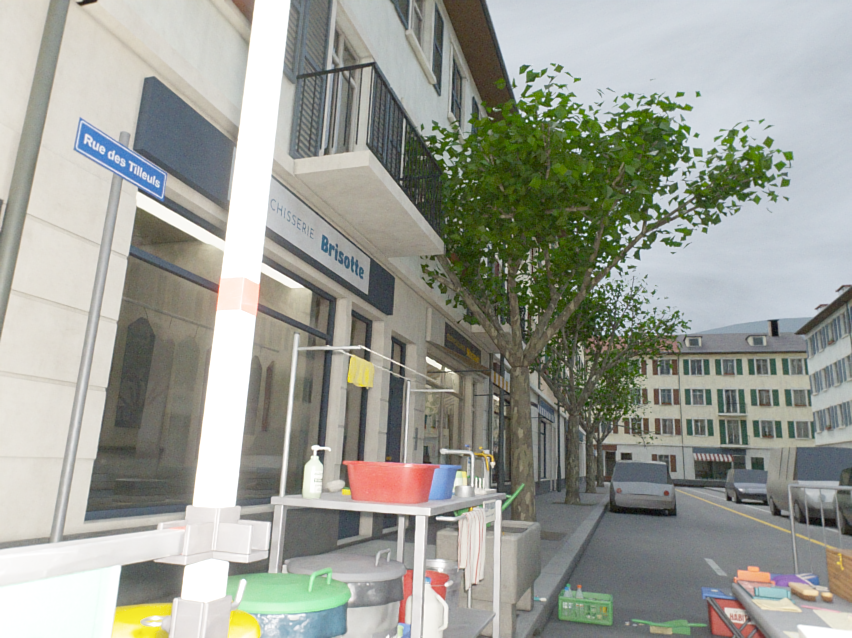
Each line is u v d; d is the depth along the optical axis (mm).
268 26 762
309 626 1419
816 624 1834
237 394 667
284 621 1397
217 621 614
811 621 1869
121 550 514
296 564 1890
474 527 2482
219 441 646
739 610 4456
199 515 626
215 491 634
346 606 1550
